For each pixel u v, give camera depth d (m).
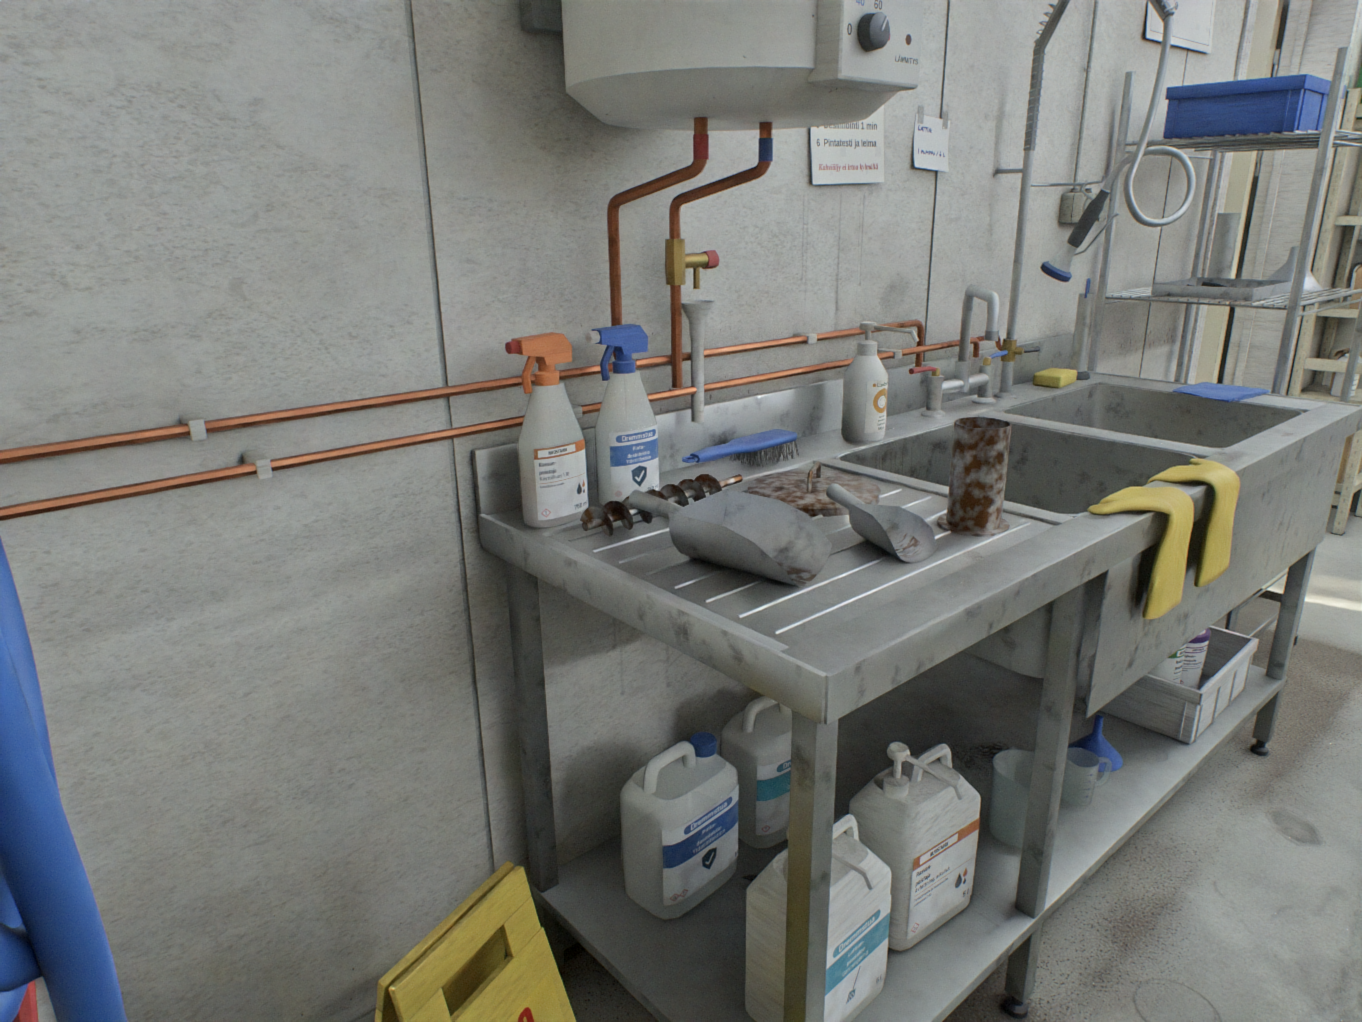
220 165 1.033
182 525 1.095
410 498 1.284
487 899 1.010
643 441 1.371
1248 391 2.135
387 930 1.430
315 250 1.122
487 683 1.446
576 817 1.645
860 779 1.835
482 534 1.351
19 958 0.279
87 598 1.046
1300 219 3.537
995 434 1.229
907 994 1.334
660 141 1.424
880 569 1.153
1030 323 2.297
